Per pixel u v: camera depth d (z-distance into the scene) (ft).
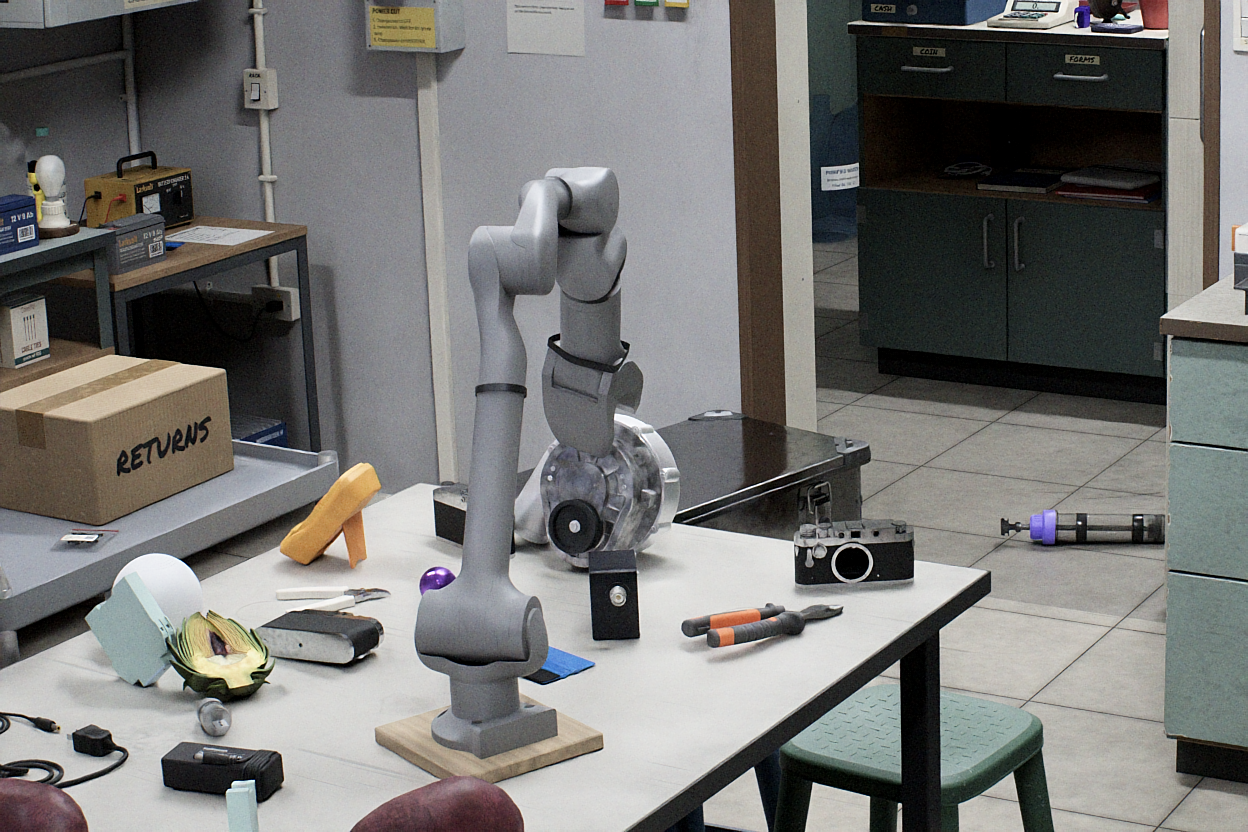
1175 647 12.938
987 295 20.868
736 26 15.935
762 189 16.311
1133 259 20.179
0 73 17.259
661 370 16.755
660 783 7.413
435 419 17.768
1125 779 13.268
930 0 20.675
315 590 9.034
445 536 9.650
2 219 14.718
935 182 21.367
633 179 16.559
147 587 8.423
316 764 7.561
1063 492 18.273
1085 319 20.486
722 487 14.740
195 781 7.314
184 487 9.908
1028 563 16.763
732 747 7.673
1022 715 10.399
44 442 9.500
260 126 17.928
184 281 16.372
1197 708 12.946
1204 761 13.241
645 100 16.393
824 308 24.109
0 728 7.786
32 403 9.614
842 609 8.862
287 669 8.349
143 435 9.660
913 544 9.090
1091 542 17.151
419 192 17.432
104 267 15.461
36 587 8.573
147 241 16.217
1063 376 20.859
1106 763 13.486
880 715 10.458
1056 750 13.685
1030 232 20.566
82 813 6.740
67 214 17.313
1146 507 17.871
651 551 9.526
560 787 7.391
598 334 8.781
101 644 8.241
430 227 17.368
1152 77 19.789
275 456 10.260
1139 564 16.675
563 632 8.684
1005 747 10.088
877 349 22.516
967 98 20.595
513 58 16.826
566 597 9.035
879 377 21.569
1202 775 13.263
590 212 8.427
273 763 7.322
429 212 17.346
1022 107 22.112
